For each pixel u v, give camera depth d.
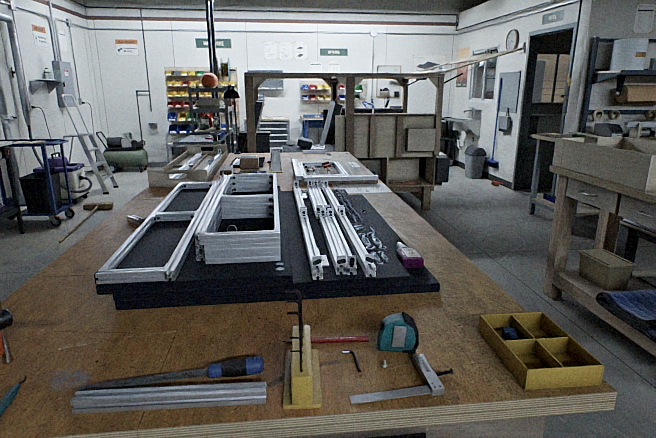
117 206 5.600
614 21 4.865
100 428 0.705
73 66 6.986
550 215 5.244
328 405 0.756
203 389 0.763
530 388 0.795
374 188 2.364
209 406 0.751
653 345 2.311
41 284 1.215
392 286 1.153
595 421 2.016
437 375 0.829
